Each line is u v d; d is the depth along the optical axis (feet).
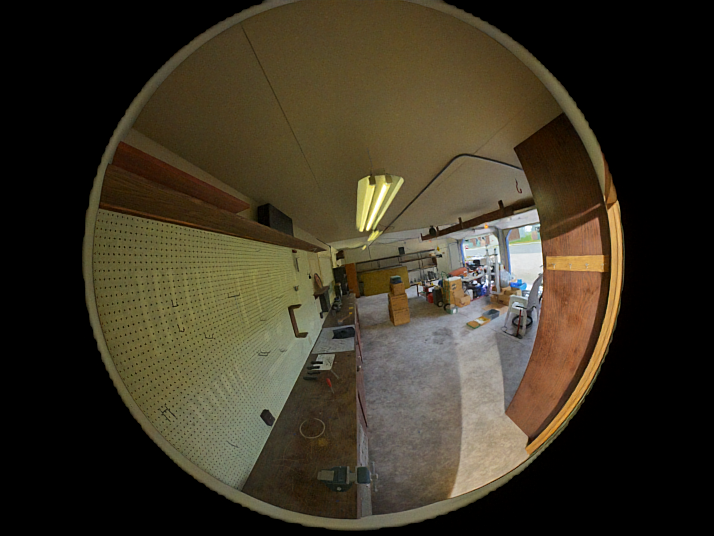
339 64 0.756
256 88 0.782
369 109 1.518
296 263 5.835
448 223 13.446
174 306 0.982
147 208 0.587
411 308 15.780
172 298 1.010
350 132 1.988
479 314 9.647
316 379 3.608
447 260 27.438
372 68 0.832
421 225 12.771
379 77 0.964
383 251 27.553
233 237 2.539
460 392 3.846
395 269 25.677
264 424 1.572
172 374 0.588
